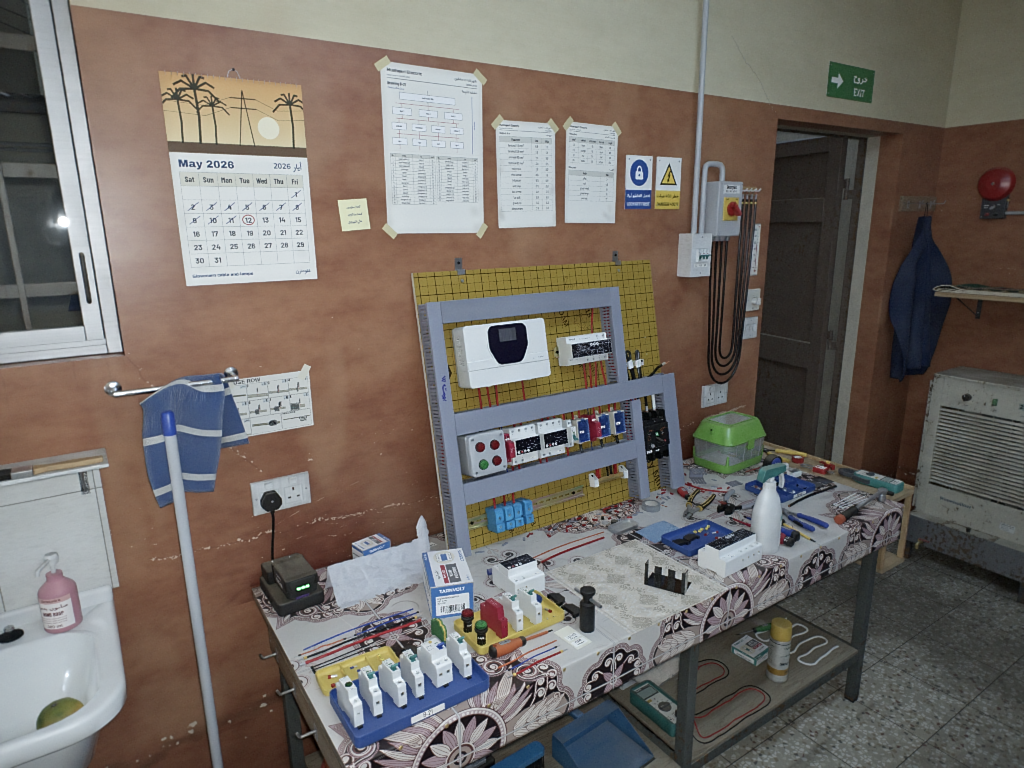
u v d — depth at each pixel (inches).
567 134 77.94
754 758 82.34
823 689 94.26
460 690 51.66
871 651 102.39
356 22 62.18
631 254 87.42
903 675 96.93
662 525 79.48
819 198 133.20
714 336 100.17
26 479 50.53
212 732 60.32
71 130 54.45
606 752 72.64
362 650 56.76
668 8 82.77
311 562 70.42
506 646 55.70
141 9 52.79
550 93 75.58
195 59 55.52
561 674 54.58
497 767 67.57
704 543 74.66
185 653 64.83
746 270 98.99
